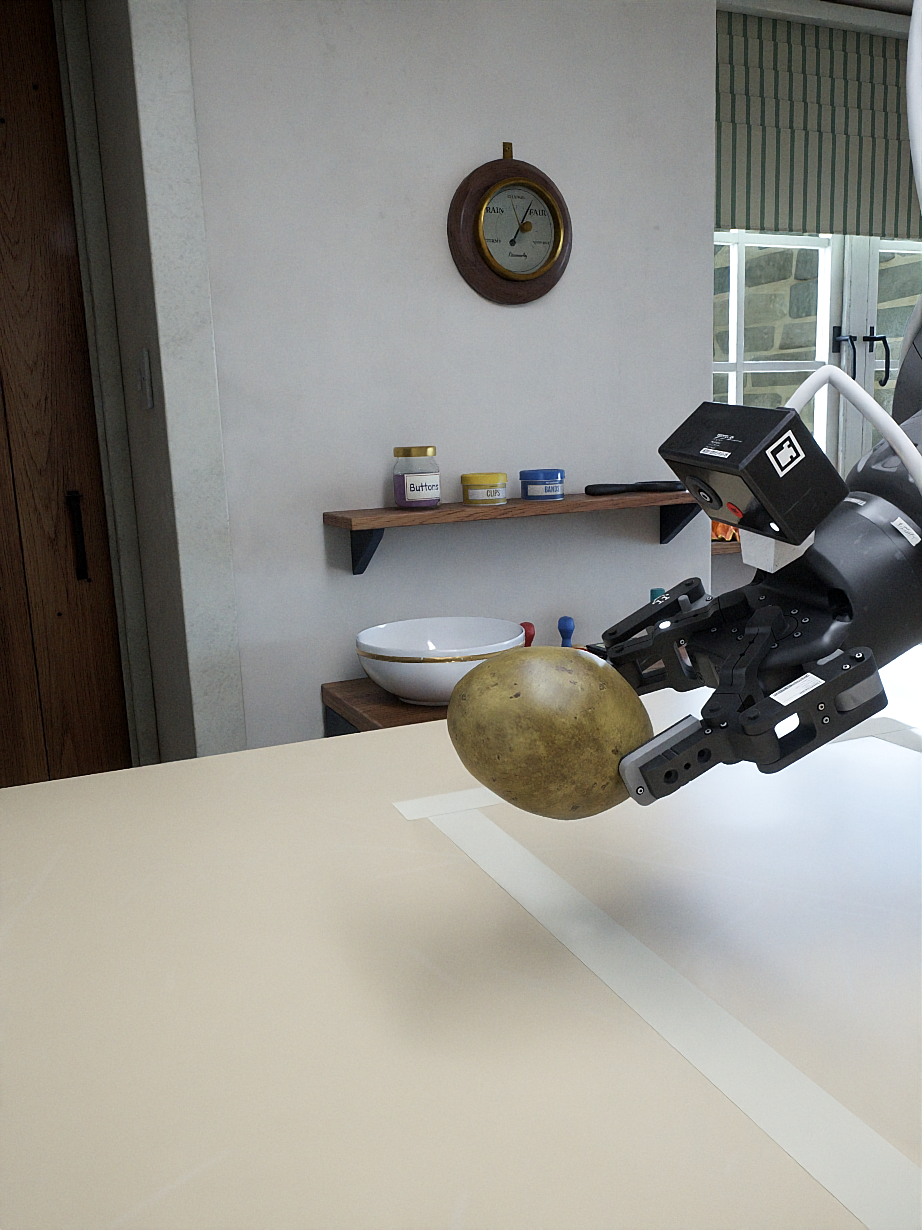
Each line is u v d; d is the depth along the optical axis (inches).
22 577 70.56
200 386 54.95
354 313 58.37
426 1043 15.84
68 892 21.63
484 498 59.47
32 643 71.57
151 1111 14.50
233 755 30.42
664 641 18.59
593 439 66.25
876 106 88.55
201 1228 12.32
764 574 19.12
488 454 63.30
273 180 55.35
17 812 26.42
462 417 62.18
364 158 57.21
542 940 18.85
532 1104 14.33
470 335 61.55
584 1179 12.87
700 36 64.82
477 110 59.49
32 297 68.06
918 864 21.37
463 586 64.04
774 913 19.52
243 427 56.79
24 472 69.56
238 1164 13.38
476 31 58.72
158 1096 14.82
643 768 15.90
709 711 16.08
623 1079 14.79
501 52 59.54
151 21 51.15
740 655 16.75
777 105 84.09
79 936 19.69
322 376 58.18
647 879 21.17
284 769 28.97
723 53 81.60
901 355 21.49
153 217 52.63
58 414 69.86
